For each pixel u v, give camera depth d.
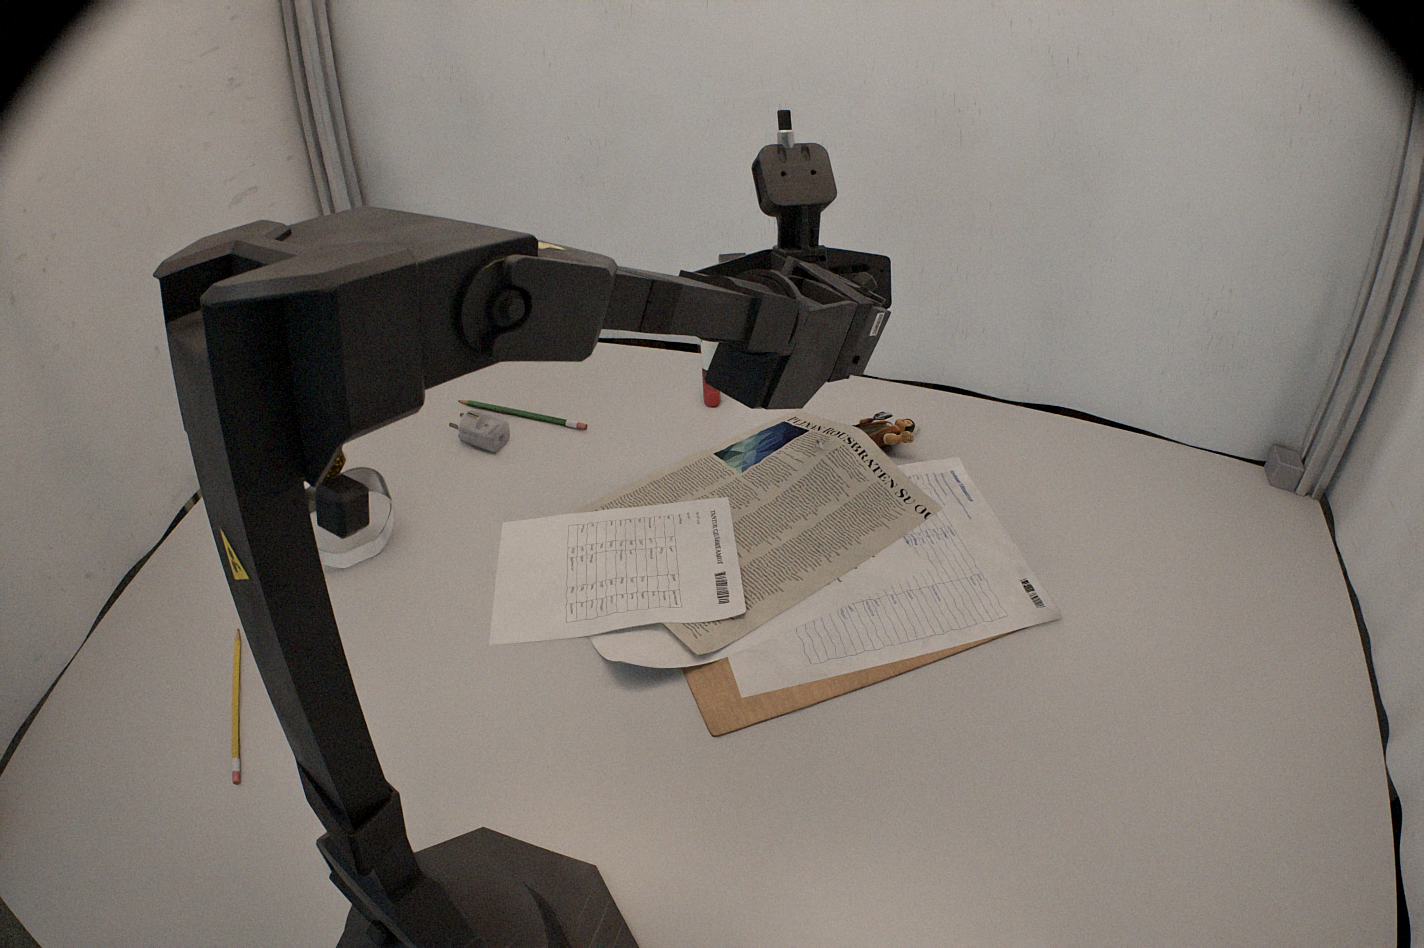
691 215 0.807
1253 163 0.530
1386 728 1.189
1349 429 0.639
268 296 0.134
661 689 0.591
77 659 0.613
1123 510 0.712
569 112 0.735
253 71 0.643
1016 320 0.767
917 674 0.591
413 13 0.666
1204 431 0.767
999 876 0.471
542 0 0.632
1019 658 0.596
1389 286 0.507
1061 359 0.790
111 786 0.512
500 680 0.600
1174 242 0.636
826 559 0.672
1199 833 0.471
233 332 0.144
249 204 0.732
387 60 0.716
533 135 0.764
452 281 0.168
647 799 0.527
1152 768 0.515
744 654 0.607
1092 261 0.696
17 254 0.437
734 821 0.513
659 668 0.605
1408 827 0.419
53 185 0.452
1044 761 0.530
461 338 0.179
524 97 0.728
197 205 0.661
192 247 0.167
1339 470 0.693
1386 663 0.528
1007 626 0.615
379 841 0.262
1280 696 0.545
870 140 0.675
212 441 0.164
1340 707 0.528
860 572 0.661
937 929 0.449
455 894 0.395
